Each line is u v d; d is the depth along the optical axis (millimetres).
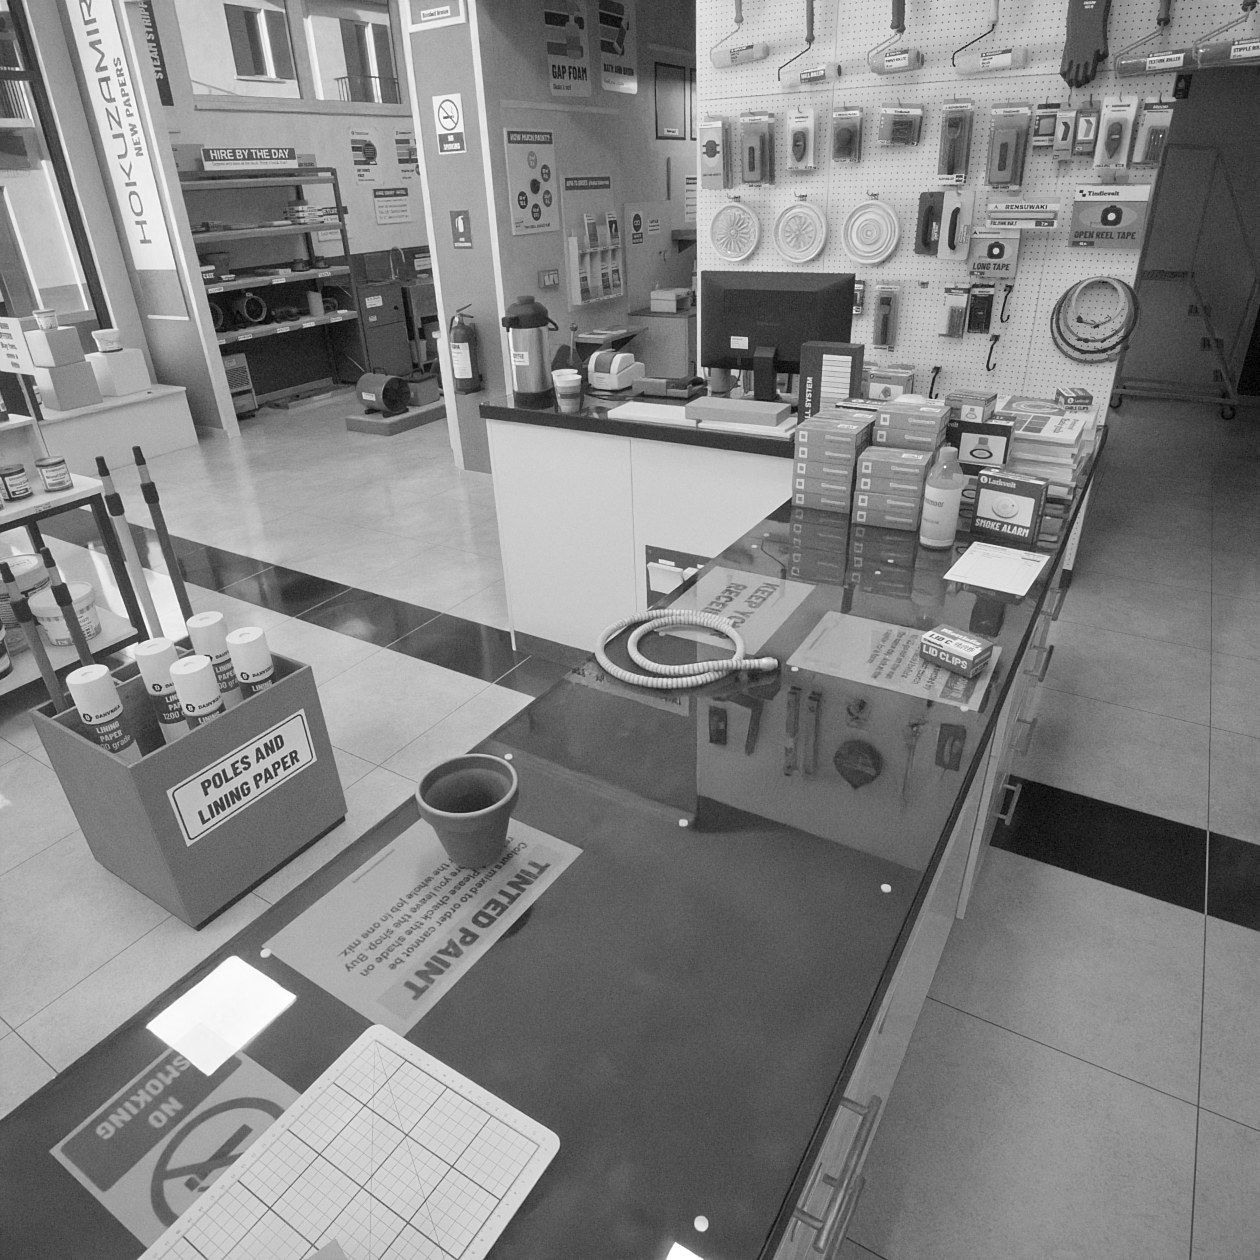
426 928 896
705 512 2729
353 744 2956
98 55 5711
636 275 5844
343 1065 743
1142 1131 1653
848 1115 1003
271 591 4125
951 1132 1675
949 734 1169
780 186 3735
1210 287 6428
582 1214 637
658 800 1070
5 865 2460
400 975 842
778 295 2642
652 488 2799
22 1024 1969
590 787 1098
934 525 1690
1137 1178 1573
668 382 2976
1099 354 3354
